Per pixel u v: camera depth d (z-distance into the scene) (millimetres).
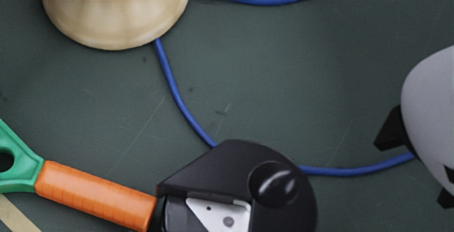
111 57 540
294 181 471
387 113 512
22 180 501
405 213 490
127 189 494
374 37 530
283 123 515
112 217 491
